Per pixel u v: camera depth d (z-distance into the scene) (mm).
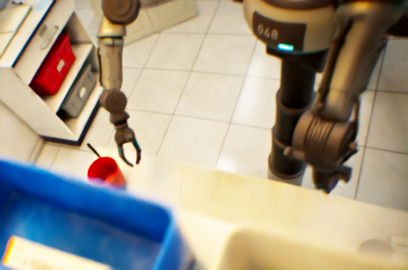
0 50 1660
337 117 342
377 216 743
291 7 506
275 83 1967
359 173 1597
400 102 1625
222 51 2214
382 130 1616
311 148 370
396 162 1538
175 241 190
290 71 716
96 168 1042
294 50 567
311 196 825
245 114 1977
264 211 863
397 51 1724
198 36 2349
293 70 706
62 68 2047
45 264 256
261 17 552
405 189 1482
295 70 703
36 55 1733
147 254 283
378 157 1582
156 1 645
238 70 2107
